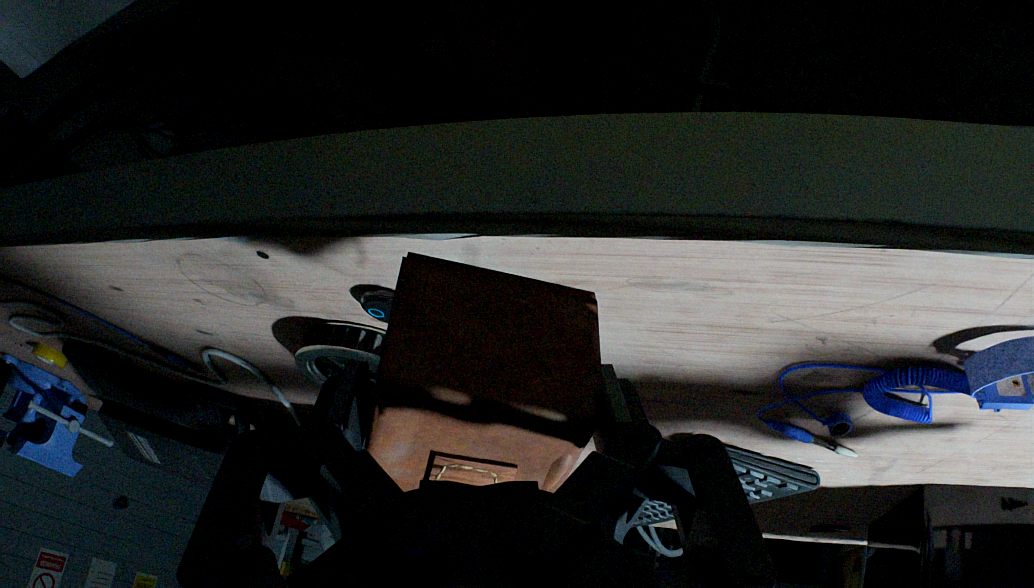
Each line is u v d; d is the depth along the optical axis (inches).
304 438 6.54
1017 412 13.04
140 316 21.41
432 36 30.11
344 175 13.81
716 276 11.09
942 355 11.57
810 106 44.14
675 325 13.09
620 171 11.53
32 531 103.72
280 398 26.06
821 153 10.45
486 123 13.27
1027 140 9.24
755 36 40.01
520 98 40.04
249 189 14.72
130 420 31.10
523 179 12.12
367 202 13.11
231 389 28.15
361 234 12.61
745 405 16.21
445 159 13.06
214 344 22.10
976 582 17.11
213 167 15.82
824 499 23.56
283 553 230.04
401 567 4.89
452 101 34.14
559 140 12.38
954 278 9.27
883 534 23.58
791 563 127.41
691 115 11.75
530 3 40.46
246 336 20.26
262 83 35.30
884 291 10.18
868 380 13.36
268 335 19.59
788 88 43.26
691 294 11.84
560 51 45.72
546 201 11.67
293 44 24.41
